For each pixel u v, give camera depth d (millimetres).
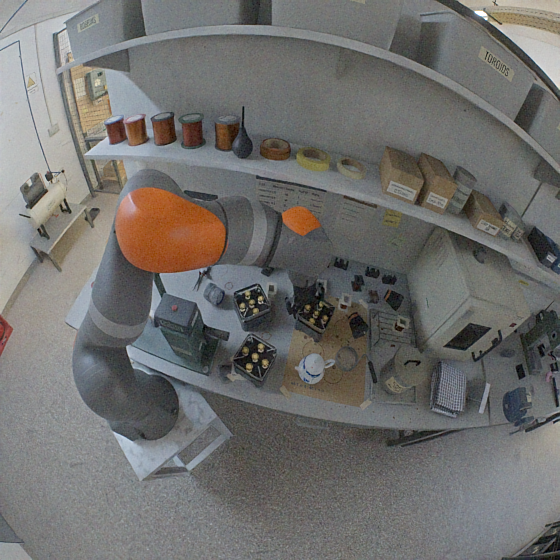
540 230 693
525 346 869
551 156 338
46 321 1572
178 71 666
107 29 366
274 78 657
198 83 696
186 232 329
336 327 912
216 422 869
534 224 692
